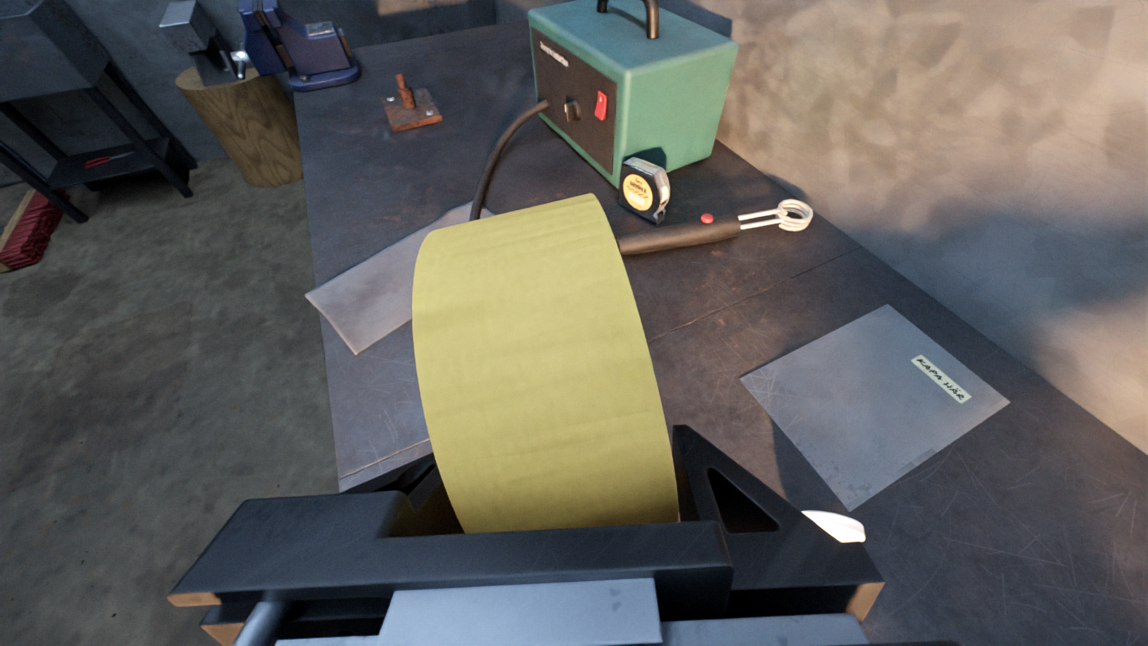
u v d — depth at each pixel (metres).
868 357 0.467
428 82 0.937
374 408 0.434
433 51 1.053
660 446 0.089
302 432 1.348
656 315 0.509
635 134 0.588
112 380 1.475
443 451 0.086
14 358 1.538
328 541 0.067
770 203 0.648
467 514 0.090
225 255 1.880
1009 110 0.398
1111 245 0.370
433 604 0.060
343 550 0.066
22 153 2.030
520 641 0.055
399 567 0.063
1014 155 0.406
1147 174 0.337
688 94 0.588
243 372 1.492
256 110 1.970
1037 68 0.371
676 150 0.655
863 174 0.548
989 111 0.411
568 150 0.750
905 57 0.458
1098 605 0.324
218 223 2.024
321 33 0.888
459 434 0.086
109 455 1.305
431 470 0.103
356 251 0.586
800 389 0.442
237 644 0.059
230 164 2.355
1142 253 0.355
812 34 0.542
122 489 1.240
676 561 0.060
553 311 0.090
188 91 1.847
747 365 0.463
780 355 0.471
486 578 0.060
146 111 2.069
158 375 1.487
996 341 0.478
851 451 0.400
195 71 1.962
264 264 1.841
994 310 0.469
